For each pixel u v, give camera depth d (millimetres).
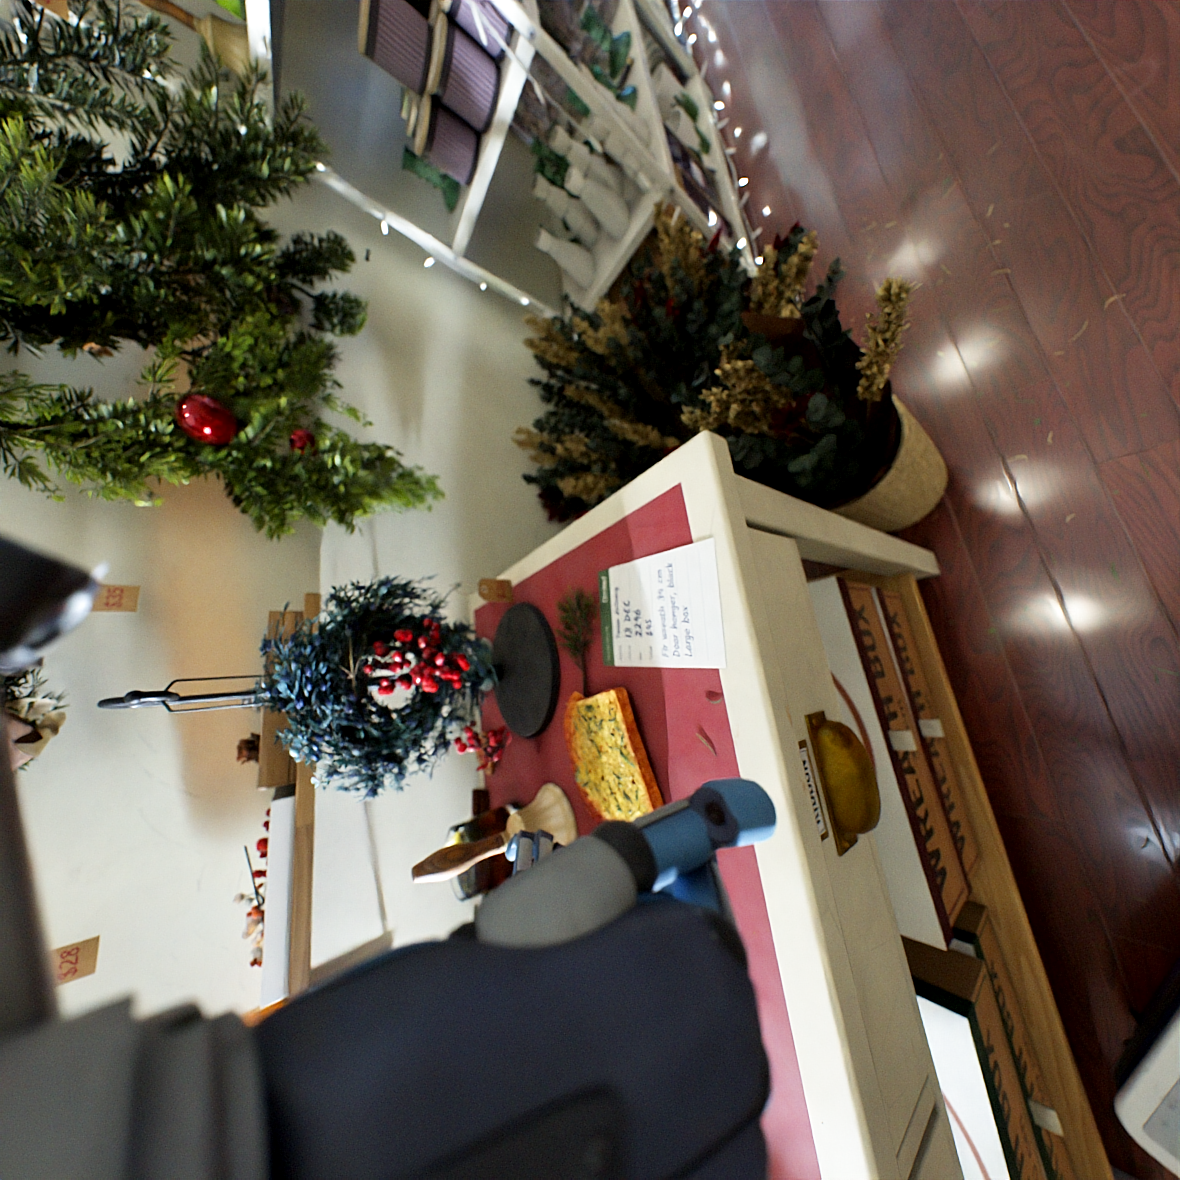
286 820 408
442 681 408
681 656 298
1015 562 635
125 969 401
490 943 66
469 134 668
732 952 74
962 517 688
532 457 798
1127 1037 537
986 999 451
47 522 447
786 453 414
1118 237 563
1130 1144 532
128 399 516
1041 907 602
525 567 516
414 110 719
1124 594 550
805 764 283
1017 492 636
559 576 446
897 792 435
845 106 863
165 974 415
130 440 441
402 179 891
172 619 487
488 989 57
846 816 284
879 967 276
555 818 406
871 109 822
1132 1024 534
